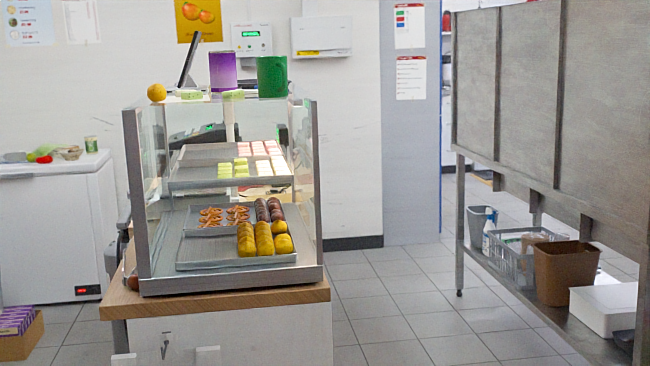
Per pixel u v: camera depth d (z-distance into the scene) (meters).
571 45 2.360
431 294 3.907
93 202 3.823
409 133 4.689
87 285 3.920
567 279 2.771
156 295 1.613
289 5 4.357
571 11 2.345
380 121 4.602
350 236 4.751
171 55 4.326
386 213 4.792
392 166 4.724
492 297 3.830
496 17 2.964
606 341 2.483
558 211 2.721
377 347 3.269
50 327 3.647
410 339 3.342
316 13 4.342
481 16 3.176
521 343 3.254
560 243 2.905
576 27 2.318
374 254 4.660
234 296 1.595
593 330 2.569
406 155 4.720
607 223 2.174
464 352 3.185
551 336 3.316
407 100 4.636
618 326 2.493
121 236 2.932
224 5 4.303
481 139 3.279
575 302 2.693
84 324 3.670
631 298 2.602
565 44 2.401
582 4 2.269
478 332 3.391
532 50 2.665
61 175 3.769
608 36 2.127
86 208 3.825
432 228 4.864
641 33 1.956
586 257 2.752
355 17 4.429
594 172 2.262
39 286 3.885
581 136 2.332
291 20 4.288
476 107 3.318
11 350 3.255
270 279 1.609
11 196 3.756
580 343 2.475
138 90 4.345
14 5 4.137
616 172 2.131
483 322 3.505
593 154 2.261
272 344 1.635
